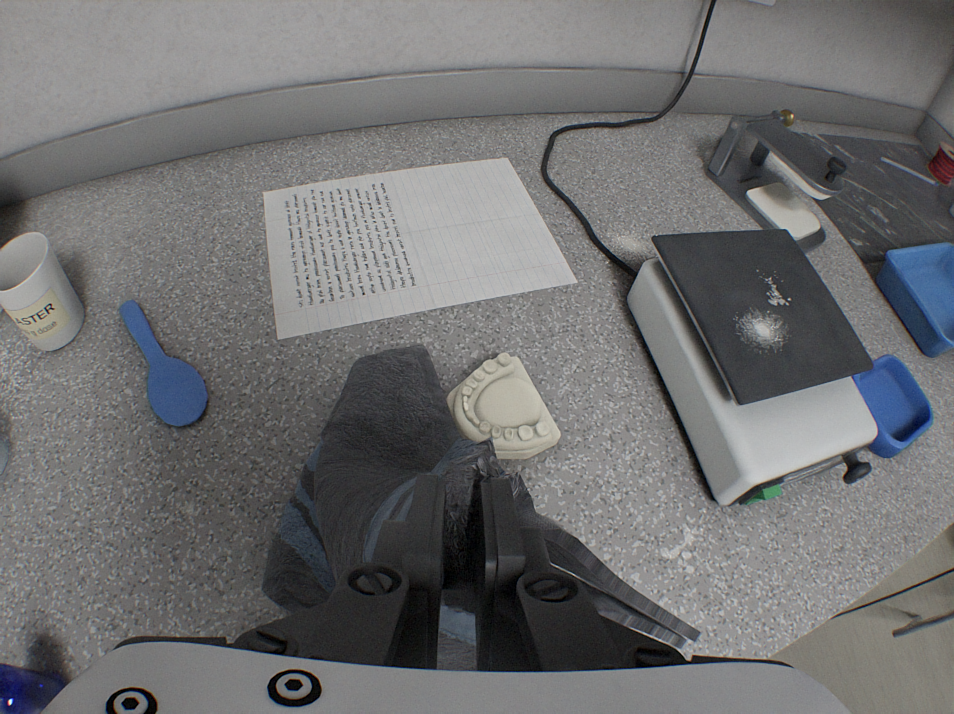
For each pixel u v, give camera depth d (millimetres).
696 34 578
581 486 364
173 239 452
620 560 336
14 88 375
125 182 493
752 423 332
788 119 557
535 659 73
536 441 358
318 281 440
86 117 441
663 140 621
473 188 524
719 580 332
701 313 349
